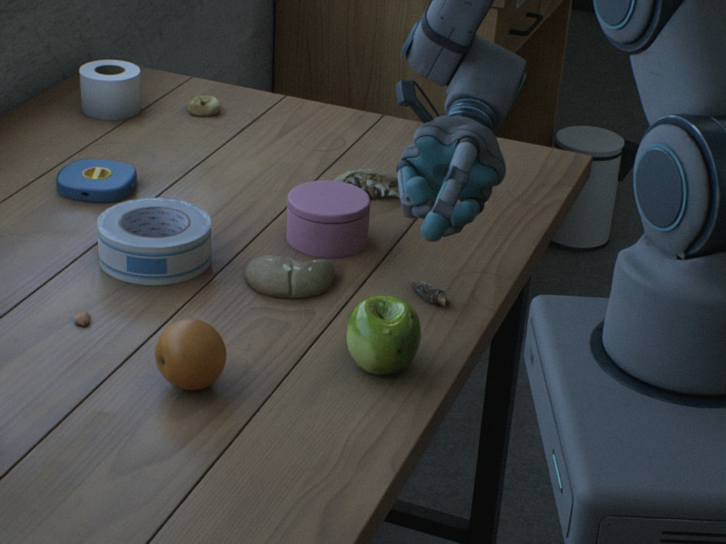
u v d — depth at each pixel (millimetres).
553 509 2505
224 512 1182
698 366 1173
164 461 1241
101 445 1257
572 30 5023
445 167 1541
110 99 1925
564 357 1239
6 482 1201
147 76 2103
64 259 1567
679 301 1152
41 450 1245
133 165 1809
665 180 1134
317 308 1503
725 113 1138
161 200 1609
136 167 1804
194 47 2503
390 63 2759
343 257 1614
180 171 1801
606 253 3437
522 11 2832
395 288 1555
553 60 3372
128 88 1931
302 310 1497
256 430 1292
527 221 1732
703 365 1173
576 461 1104
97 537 1144
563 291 3246
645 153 1158
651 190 1155
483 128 1533
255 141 1906
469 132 1506
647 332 1182
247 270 1541
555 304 1326
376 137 1946
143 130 1915
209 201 1726
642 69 1186
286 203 1735
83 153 1833
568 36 4959
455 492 2531
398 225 1699
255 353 1413
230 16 2620
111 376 1359
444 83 1638
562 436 1147
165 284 1528
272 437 1283
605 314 1314
